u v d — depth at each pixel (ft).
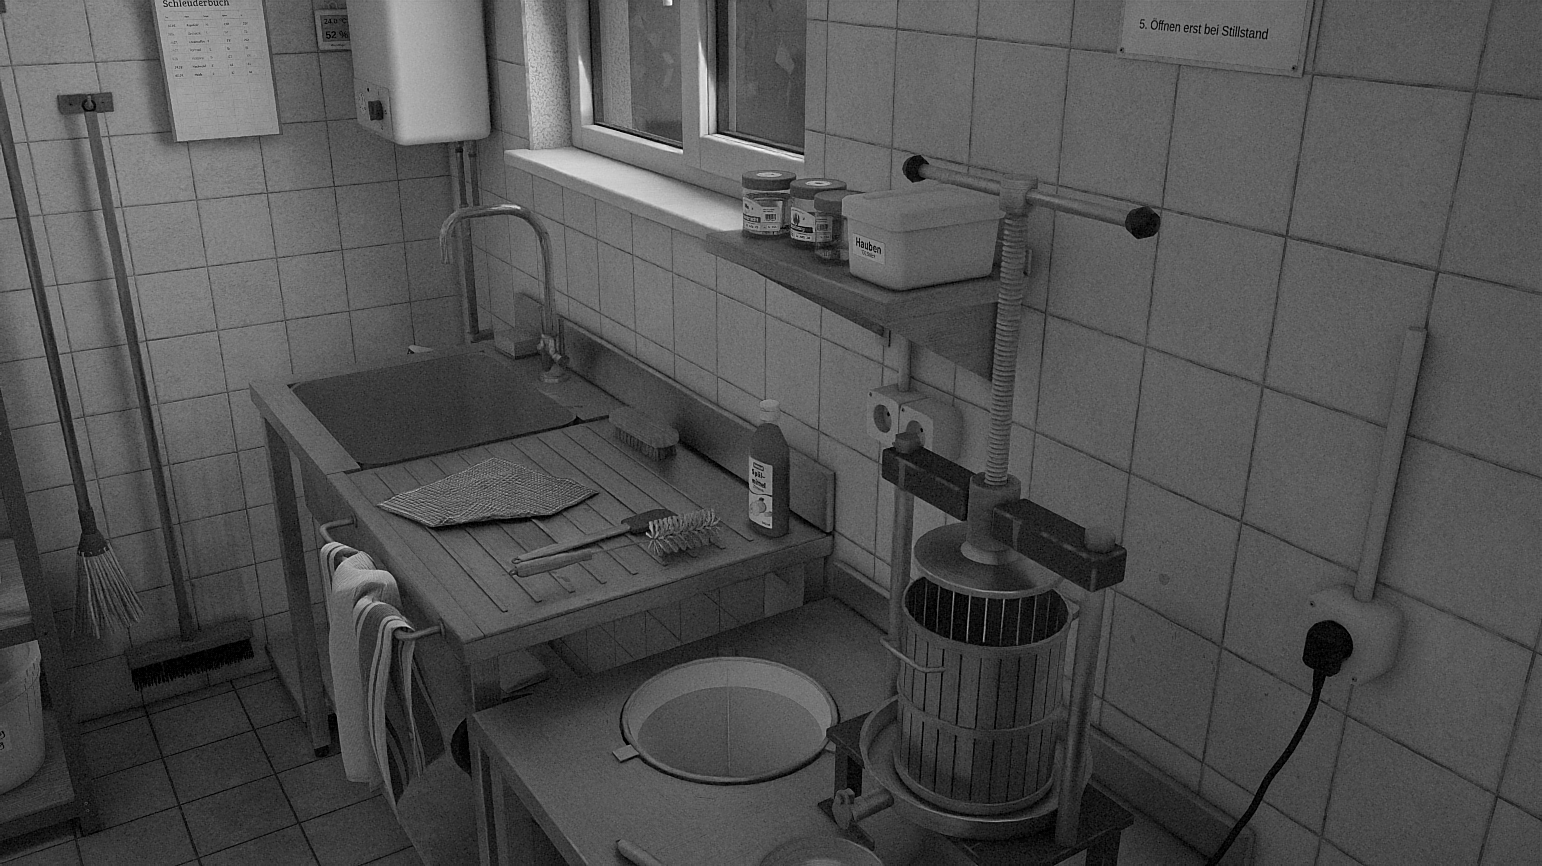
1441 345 3.615
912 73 5.275
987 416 5.310
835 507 6.421
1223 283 4.193
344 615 6.026
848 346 6.047
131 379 9.319
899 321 4.843
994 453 4.069
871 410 5.716
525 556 6.151
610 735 5.375
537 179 8.732
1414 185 3.588
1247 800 4.548
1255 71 3.926
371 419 8.844
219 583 10.163
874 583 6.224
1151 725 4.872
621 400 8.173
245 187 9.339
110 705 9.985
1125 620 4.876
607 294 8.162
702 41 7.103
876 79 5.478
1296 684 4.269
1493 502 3.580
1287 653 4.274
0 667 8.518
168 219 9.119
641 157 8.067
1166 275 4.383
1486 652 3.686
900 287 4.545
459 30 8.734
